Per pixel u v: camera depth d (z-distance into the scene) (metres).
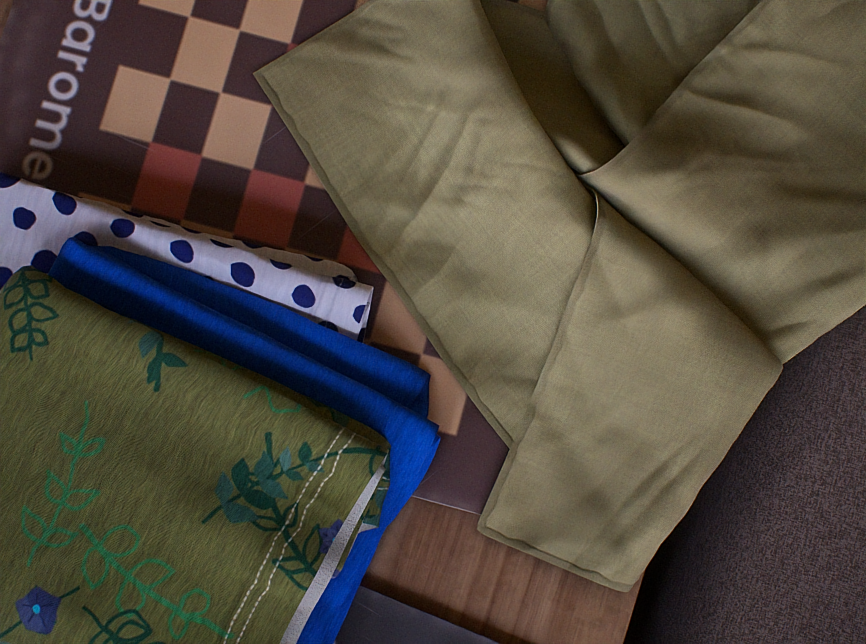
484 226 0.812
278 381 0.791
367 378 0.799
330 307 0.798
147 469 0.766
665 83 0.829
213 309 0.799
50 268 0.808
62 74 0.835
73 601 0.755
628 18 0.839
